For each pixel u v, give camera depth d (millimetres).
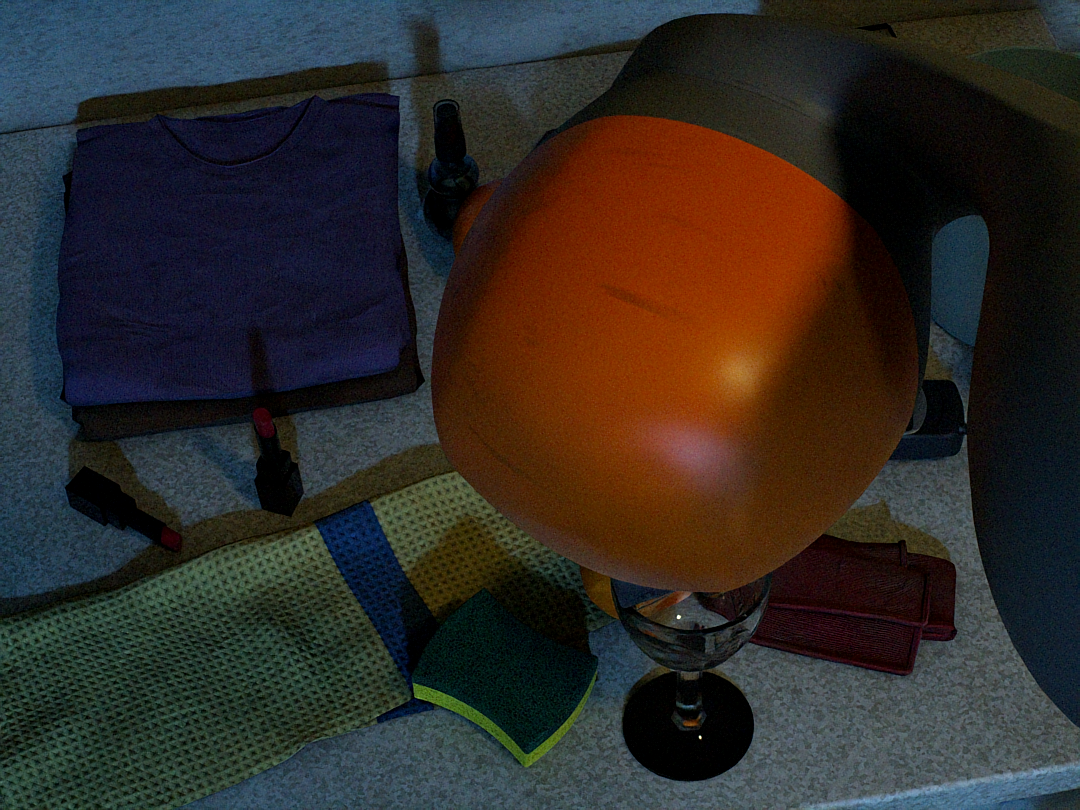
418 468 1229
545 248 479
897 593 1124
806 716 1098
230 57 1447
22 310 1338
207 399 1235
